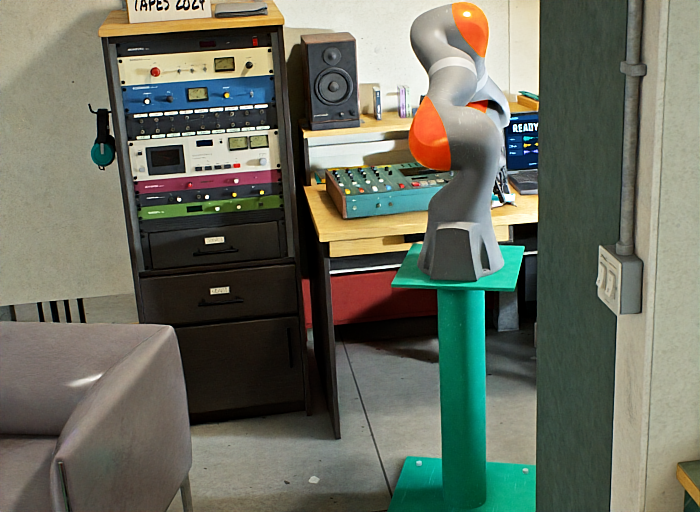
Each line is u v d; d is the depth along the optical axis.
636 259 1.613
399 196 3.453
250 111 3.431
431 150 2.785
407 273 2.927
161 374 2.681
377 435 3.648
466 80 2.904
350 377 4.079
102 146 3.523
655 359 1.644
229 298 3.609
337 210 3.553
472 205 2.835
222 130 3.438
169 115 3.397
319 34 3.821
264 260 3.603
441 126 2.778
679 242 1.583
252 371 3.712
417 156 2.822
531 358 4.158
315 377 4.093
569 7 1.830
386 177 3.602
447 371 3.038
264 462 3.516
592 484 1.956
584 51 1.777
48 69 3.782
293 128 3.983
